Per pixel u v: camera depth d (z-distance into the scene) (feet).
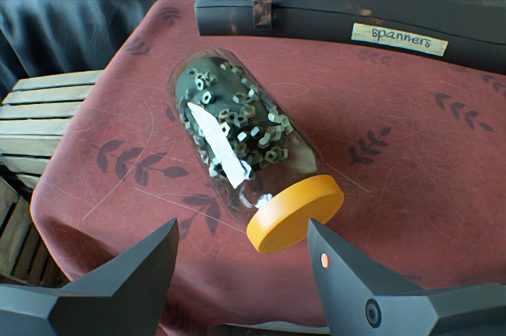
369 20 1.150
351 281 0.270
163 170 0.934
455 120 0.995
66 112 2.152
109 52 2.531
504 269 0.723
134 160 0.965
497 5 0.999
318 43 1.289
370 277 0.256
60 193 0.895
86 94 2.251
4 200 2.890
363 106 1.045
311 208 0.572
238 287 1.130
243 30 1.318
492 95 1.081
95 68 2.766
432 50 1.184
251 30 1.312
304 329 2.750
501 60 1.108
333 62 1.201
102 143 1.001
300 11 1.186
